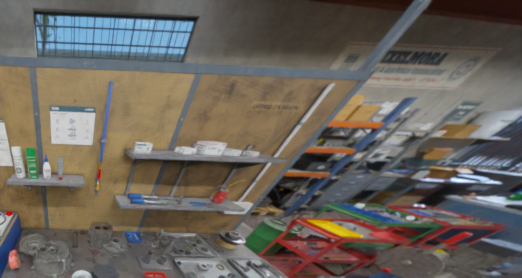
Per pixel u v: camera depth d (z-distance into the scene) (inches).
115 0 87.95
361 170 127.14
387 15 90.20
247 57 101.11
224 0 87.58
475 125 115.48
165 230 61.68
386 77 105.79
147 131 40.89
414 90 110.09
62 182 42.33
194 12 90.23
